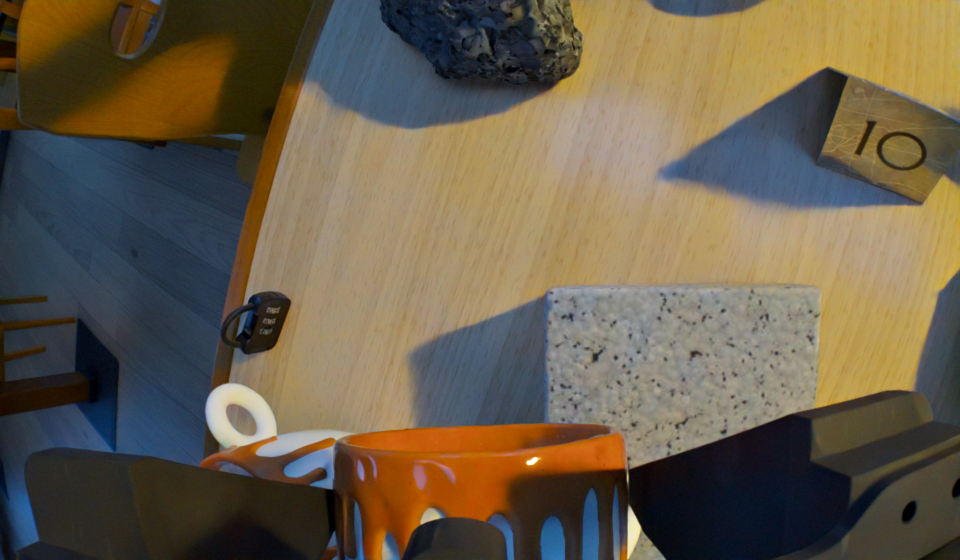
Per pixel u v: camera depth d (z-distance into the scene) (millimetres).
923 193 175
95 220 1773
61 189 1952
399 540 110
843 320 203
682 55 229
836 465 57
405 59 291
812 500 59
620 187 246
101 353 1752
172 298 1529
